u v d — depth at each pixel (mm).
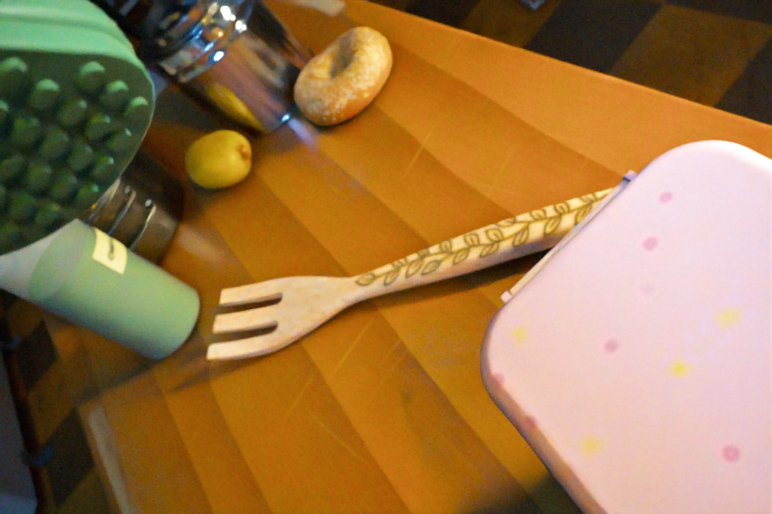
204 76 543
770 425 158
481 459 332
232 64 542
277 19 576
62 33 61
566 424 186
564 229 353
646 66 1643
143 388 514
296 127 573
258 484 403
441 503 332
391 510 345
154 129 729
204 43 524
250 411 437
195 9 520
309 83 543
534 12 1976
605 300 198
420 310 399
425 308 398
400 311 408
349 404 395
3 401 2423
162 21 596
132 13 3830
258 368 453
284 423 416
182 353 508
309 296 448
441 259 392
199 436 453
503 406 202
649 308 189
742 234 184
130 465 478
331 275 458
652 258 196
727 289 179
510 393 201
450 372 366
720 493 157
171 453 460
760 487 153
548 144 407
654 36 1676
